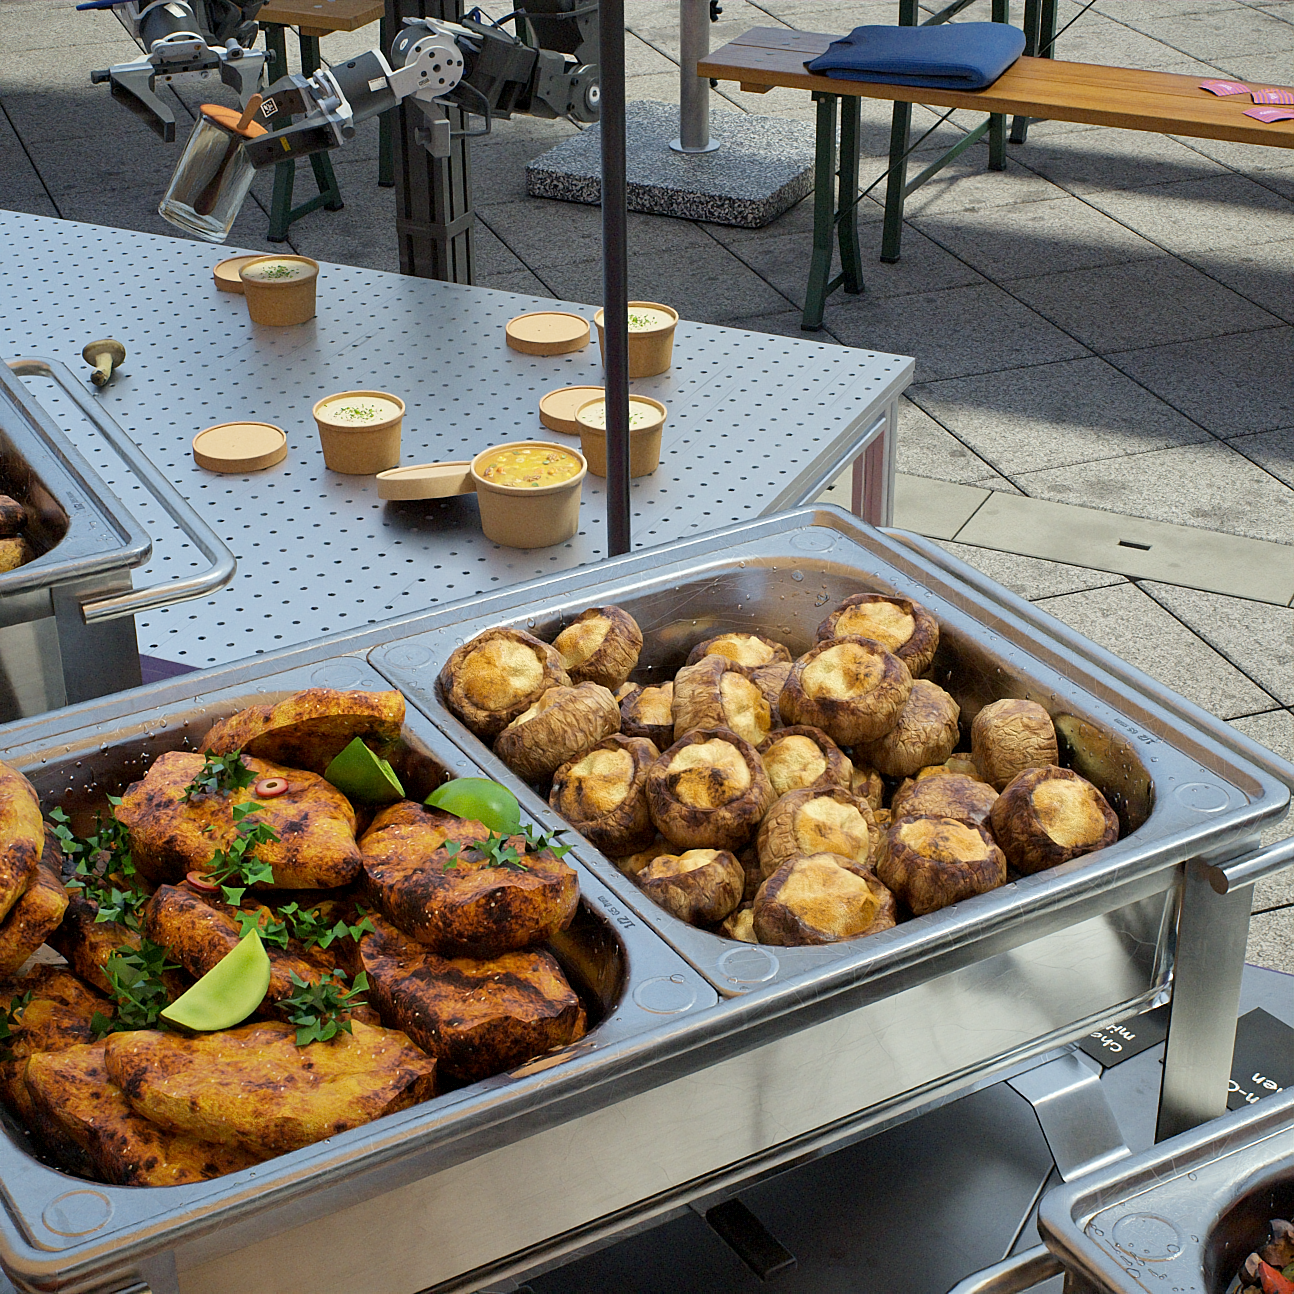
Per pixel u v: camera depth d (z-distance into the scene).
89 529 1.294
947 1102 1.185
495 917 0.942
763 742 1.109
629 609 1.234
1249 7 6.618
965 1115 1.226
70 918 1.014
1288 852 1.052
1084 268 4.854
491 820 1.022
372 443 2.102
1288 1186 0.855
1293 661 3.454
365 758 1.032
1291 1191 0.857
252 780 1.053
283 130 2.310
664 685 1.168
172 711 1.127
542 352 2.351
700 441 2.173
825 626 1.186
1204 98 4.190
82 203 5.238
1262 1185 0.848
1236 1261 0.842
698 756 1.064
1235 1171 0.846
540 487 1.958
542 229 5.071
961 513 3.879
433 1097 0.912
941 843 1.011
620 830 1.067
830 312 4.647
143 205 5.224
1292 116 4.082
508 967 0.947
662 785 1.058
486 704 1.140
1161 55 6.191
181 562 1.972
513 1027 0.915
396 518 2.041
